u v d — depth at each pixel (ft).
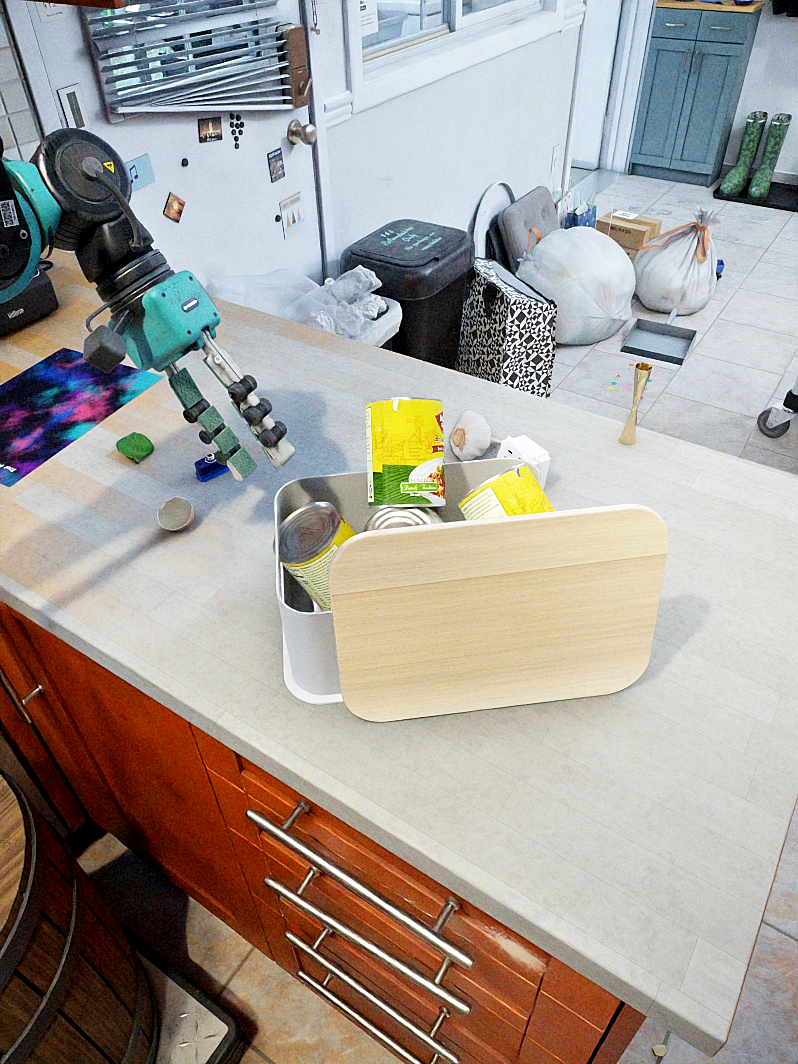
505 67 9.806
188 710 2.349
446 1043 3.172
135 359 2.176
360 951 3.178
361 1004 3.721
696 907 1.843
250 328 4.128
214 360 2.112
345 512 2.636
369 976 3.244
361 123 7.817
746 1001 4.335
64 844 3.049
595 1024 2.155
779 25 12.886
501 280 8.272
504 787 2.089
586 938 1.797
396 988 3.114
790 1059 4.125
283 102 6.803
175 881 4.471
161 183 6.038
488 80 9.574
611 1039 2.161
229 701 2.324
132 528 2.931
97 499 3.068
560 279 9.449
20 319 4.116
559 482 3.071
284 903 3.342
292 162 7.182
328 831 2.483
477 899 1.937
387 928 2.721
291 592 2.640
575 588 2.075
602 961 1.760
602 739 2.192
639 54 13.703
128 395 3.645
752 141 13.550
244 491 3.082
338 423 3.427
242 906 3.842
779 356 9.637
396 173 8.641
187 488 3.106
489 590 2.043
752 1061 4.123
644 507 1.978
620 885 1.886
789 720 2.223
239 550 2.823
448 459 3.205
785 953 4.514
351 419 3.448
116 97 5.409
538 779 2.104
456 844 1.974
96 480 3.162
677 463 3.144
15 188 1.809
